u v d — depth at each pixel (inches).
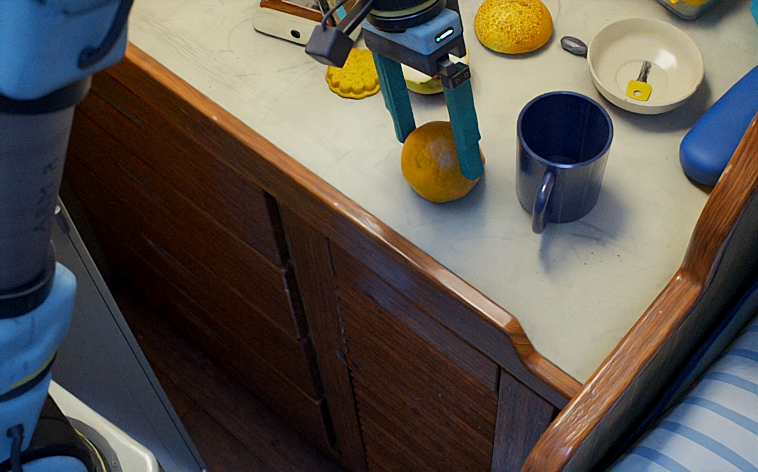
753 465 31.54
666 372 37.31
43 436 25.19
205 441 69.17
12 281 21.33
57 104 18.94
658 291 34.87
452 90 32.49
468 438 44.44
